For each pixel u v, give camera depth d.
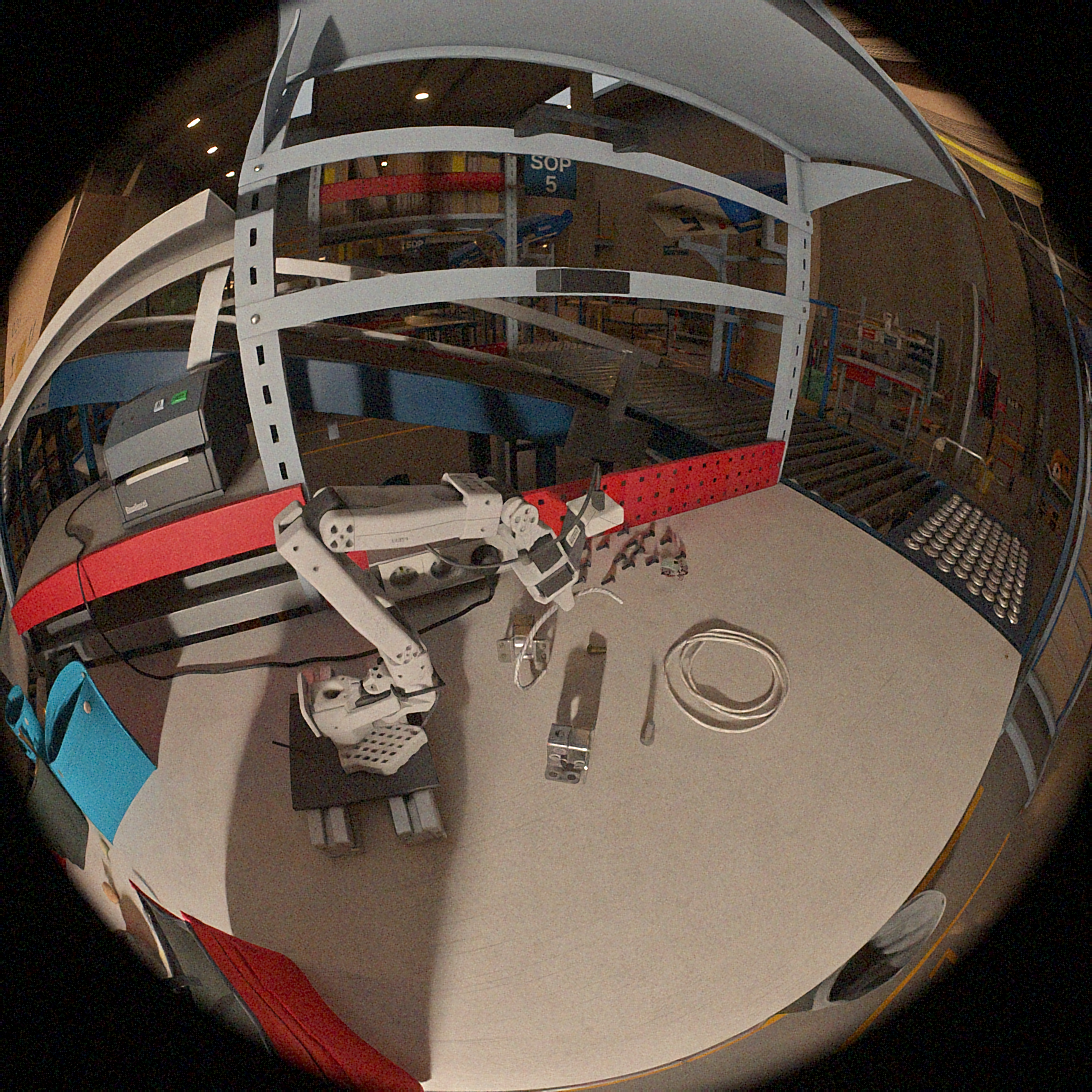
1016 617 0.489
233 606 0.522
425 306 1.950
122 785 0.218
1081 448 0.402
